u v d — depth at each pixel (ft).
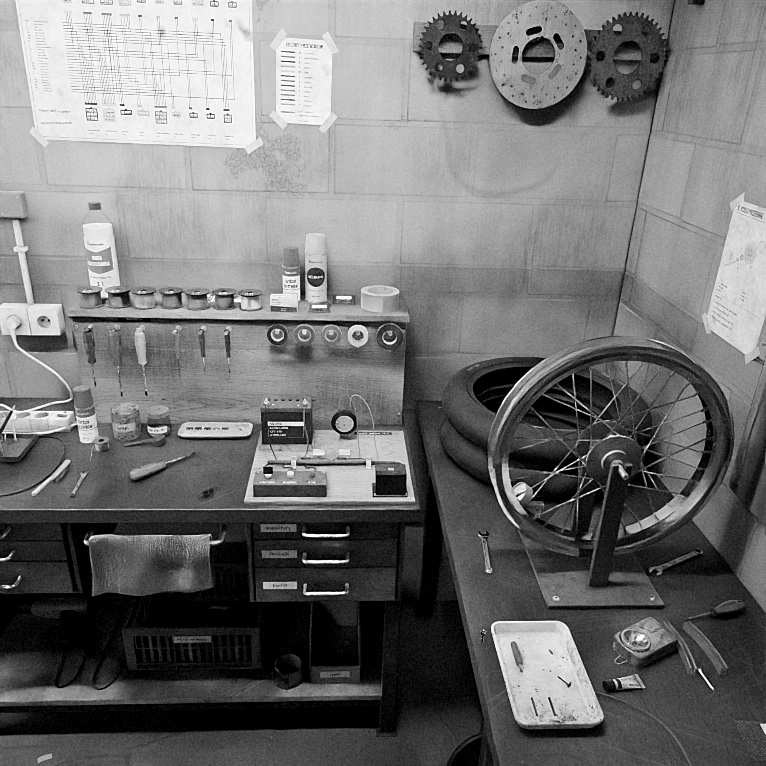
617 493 4.347
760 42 4.679
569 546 4.703
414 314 6.945
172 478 5.767
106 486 5.621
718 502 5.128
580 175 6.462
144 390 6.502
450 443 6.057
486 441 5.618
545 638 4.239
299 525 5.613
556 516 5.452
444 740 6.704
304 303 6.537
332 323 6.323
